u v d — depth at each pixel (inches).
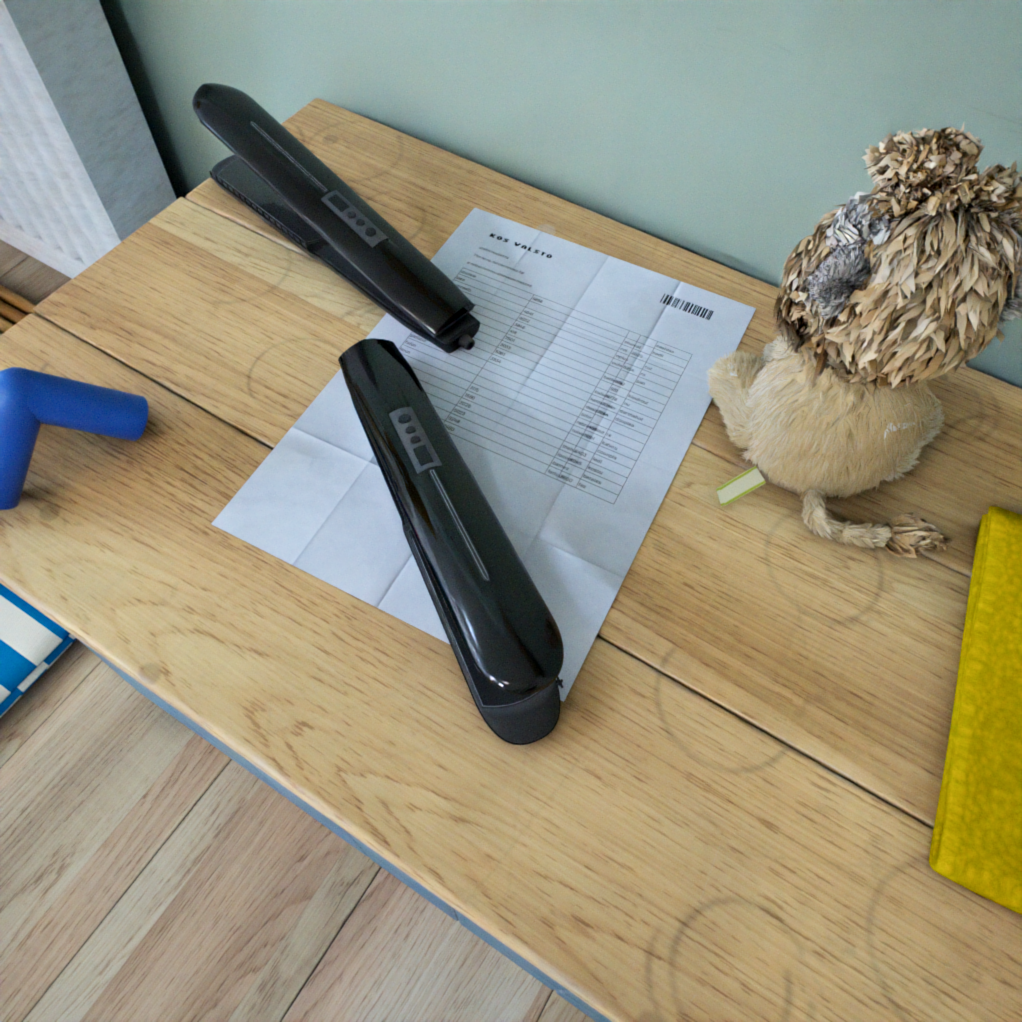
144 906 29.11
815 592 16.25
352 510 17.02
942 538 16.48
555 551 16.60
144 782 31.40
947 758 14.40
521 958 22.39
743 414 17.09
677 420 18.47
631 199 22.50
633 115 20.55
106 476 17.40
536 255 21.32
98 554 16.39
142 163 31.19
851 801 14.10
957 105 16.39
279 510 16.99
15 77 27.33
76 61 27.06
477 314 20.14
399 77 23.82
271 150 19.95
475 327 19.48
